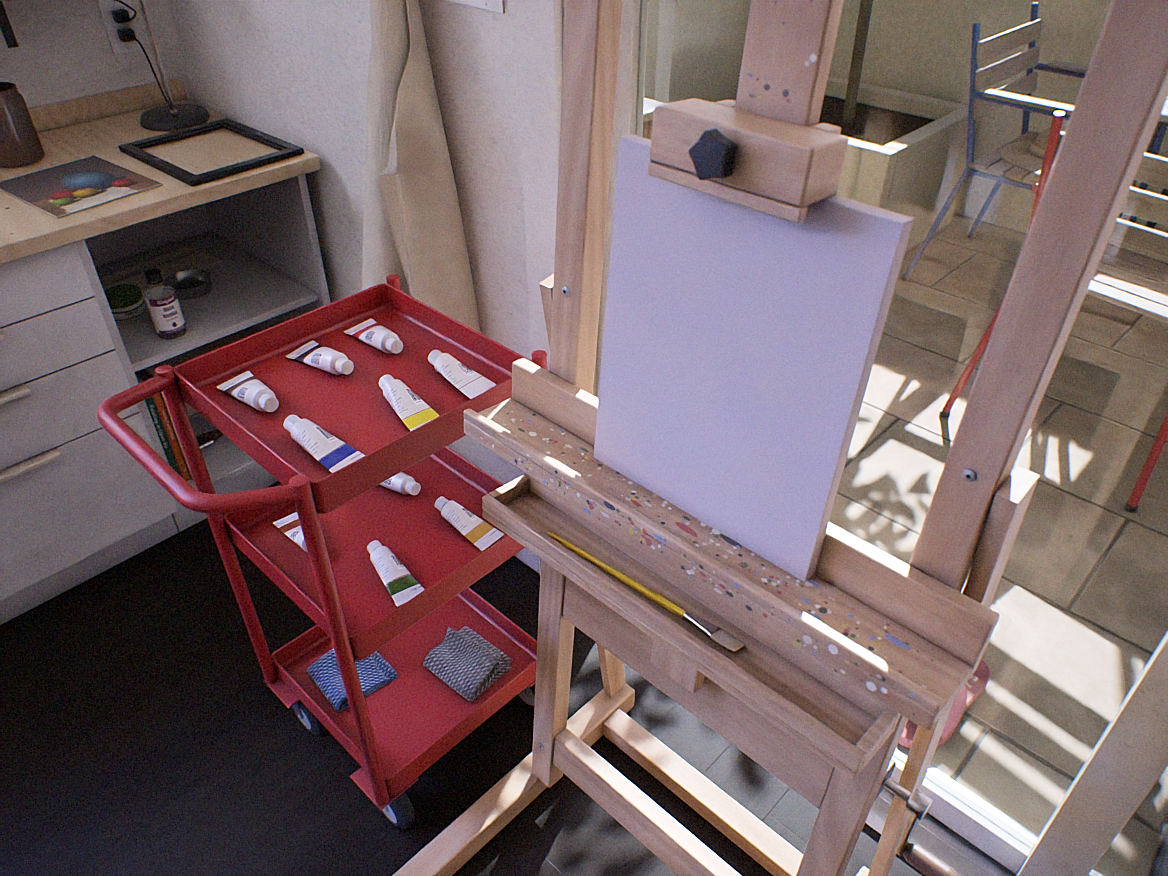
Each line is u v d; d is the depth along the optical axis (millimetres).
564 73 855
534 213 1394
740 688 854
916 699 711
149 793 1516
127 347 1811
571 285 962
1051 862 1270
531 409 1062
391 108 1393
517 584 1911
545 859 1423
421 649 1601
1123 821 1147
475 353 1271
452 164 1514
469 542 1345
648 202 788
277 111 1861
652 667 1131
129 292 1896
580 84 846
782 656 898
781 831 1461
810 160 624
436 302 1586
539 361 1181
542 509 1079
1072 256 598
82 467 1730
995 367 664
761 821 1475
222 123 1916
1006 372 660
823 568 831
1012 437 676
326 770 1552
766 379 770
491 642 1614
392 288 1359
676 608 936
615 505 893
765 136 642
